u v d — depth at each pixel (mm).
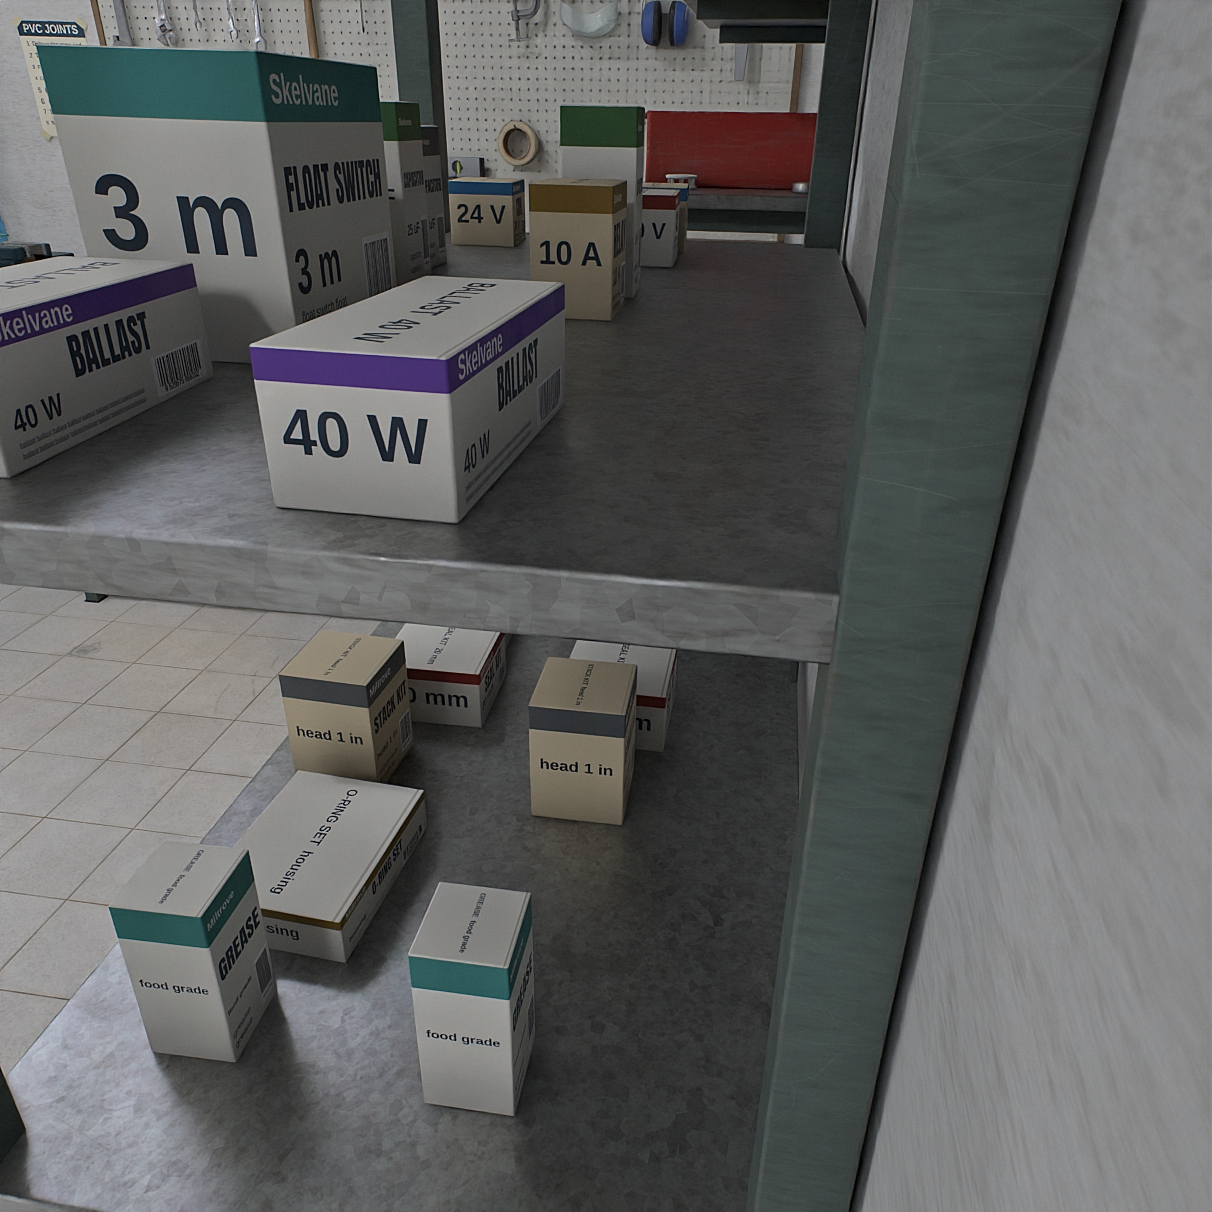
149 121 413
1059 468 204
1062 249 218
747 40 1755
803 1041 320
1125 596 162
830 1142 341
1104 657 169
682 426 378
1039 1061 184
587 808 699
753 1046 538
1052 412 213
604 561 262
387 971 581
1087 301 197
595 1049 535
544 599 261
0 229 3063
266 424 280
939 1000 267
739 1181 471
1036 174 194
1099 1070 156
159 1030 520
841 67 842
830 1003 310
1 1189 465
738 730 815
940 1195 249
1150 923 143
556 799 700
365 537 274
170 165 420
